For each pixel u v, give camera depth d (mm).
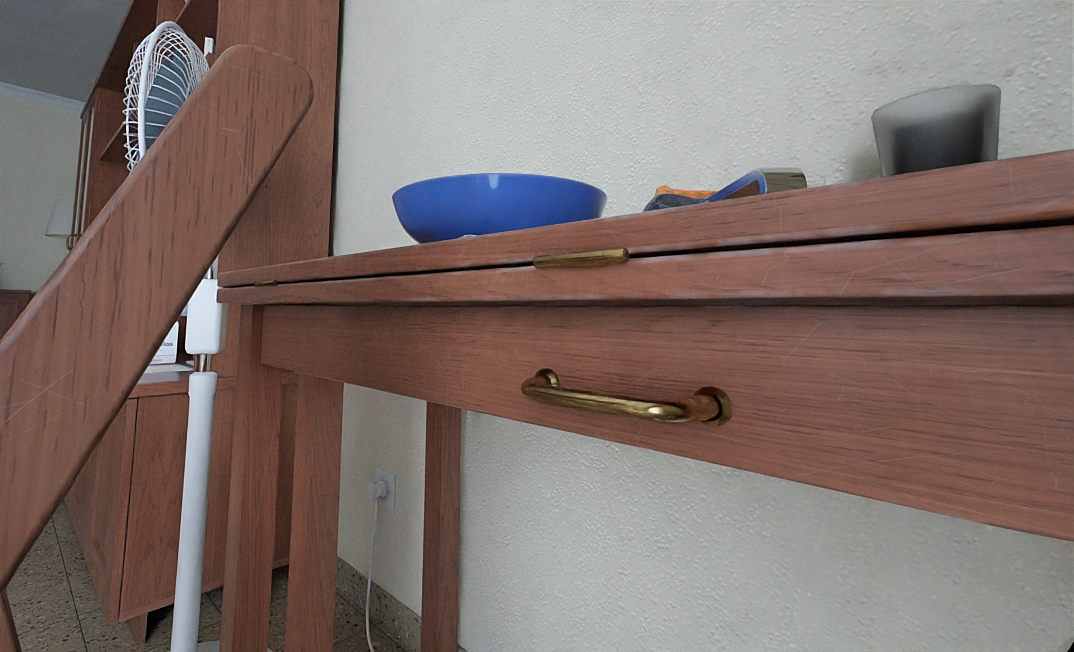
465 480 1021
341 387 727
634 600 741
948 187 175
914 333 208
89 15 3107
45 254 4230
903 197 184
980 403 193
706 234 235
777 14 664
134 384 152
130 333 151
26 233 4158
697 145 729
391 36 1367
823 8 626
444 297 370
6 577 131
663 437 282
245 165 176
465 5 1145
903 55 566
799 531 600
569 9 923
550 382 335
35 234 4195
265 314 713
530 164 963
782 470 238
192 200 164
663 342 286
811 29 634
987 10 519
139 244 154
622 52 834
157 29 850
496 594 936
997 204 166
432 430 953
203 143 168
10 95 4148
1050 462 178
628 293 262
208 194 167
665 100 771
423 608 929
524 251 317
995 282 165
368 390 1308
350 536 1313
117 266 150
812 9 635
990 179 168
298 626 672
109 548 1096
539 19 976
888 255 186
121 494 1073
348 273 474
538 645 858
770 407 244
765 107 666
